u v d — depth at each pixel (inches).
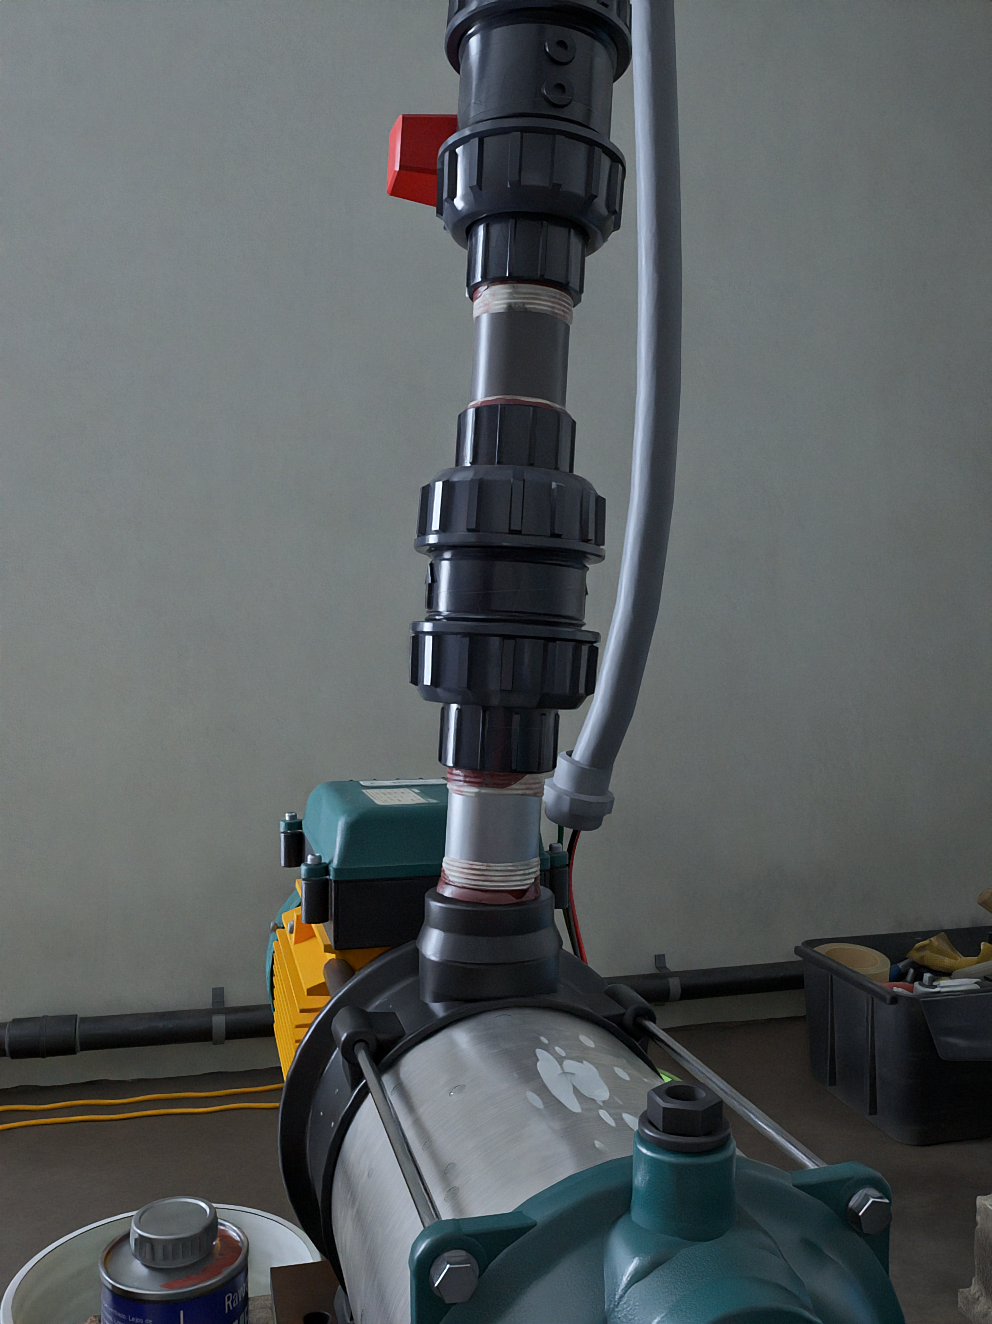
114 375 62.96
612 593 71.04
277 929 28.13
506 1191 12.32
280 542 65.52
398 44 67.10
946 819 77.84
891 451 76.41
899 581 76.65
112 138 62.78
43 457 61.99
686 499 72.35
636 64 23.89
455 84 68.06
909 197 76.70
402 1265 12.74
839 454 75.32
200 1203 17.57
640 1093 14.43
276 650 65.51
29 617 61.88
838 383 75.27
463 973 17.65
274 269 65.28
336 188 66.19
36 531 61.93
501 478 17.35
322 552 66.17
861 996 57.88
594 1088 14.24
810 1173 12.15
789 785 74.51
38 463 61.93
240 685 64.98
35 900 62.06
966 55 77.94
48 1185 50.64
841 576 75.43
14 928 61.77
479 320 18.47
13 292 61.47
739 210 73.23
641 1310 10.16
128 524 63.24
